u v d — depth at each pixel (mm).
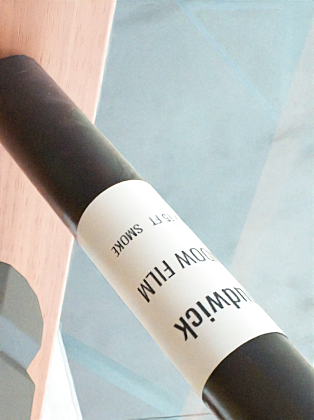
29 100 462
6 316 95
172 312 382
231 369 360
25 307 98
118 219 410
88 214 420
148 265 394
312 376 356
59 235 590
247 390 354
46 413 1041
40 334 99
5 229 577
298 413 343
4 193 557
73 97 520
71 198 429
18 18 479
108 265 411
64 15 484
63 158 438
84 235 423
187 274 386
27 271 605
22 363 97
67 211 432
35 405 704
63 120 451
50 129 449
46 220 579
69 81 512
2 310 95
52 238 590
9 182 552
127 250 402
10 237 582
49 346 661
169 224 406
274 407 347
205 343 369
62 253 601
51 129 448
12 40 487
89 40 497
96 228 416
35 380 684
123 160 440
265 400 349
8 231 578
